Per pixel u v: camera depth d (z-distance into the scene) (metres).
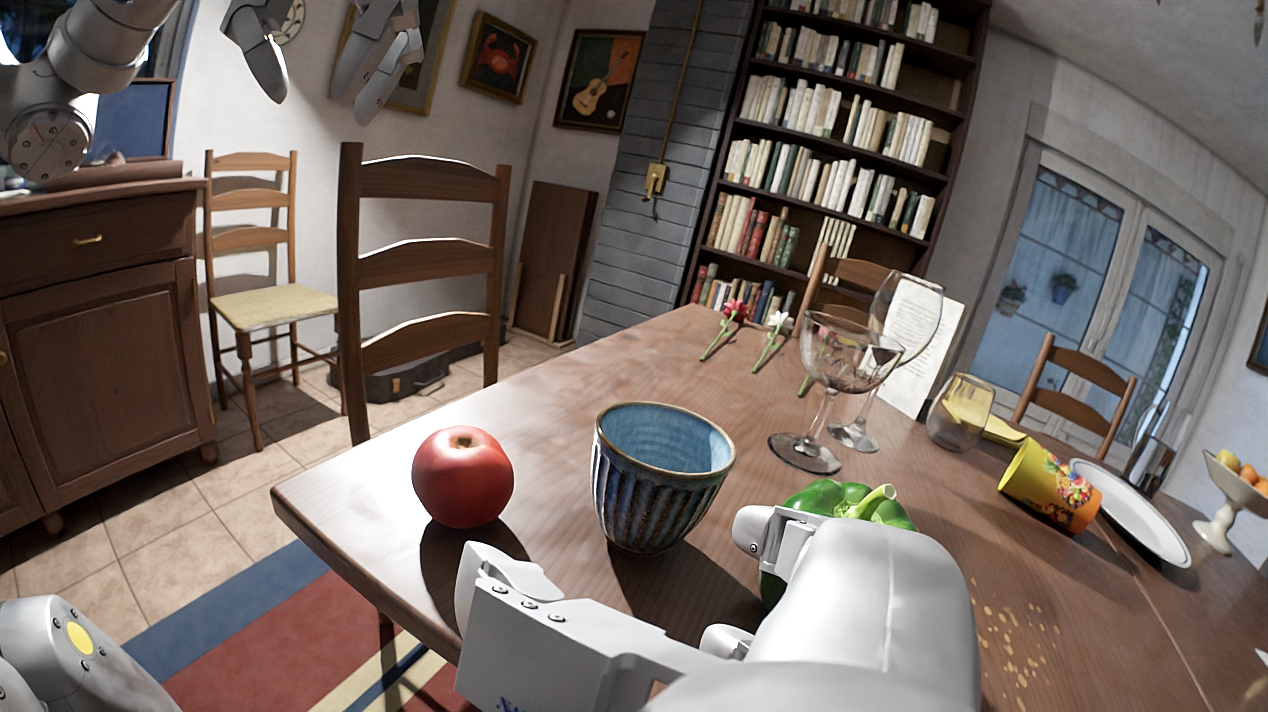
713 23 1.761
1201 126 0.965
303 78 1.211
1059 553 0.365
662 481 0.227
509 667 0.075
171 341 0.842
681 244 2.173
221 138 1.036
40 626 0.095
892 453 0.517
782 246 2.044
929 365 0.640
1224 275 1.209
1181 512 0.585
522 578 0.096
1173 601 0.288
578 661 0.069
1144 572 0.344
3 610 0.079
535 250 2.663
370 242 1.880
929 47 1.470
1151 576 0.337
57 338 0.509
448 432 0.253
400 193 0.615
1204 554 0.411
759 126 1.893
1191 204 1.226
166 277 0.775
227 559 0.834
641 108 2.030
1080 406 1.027
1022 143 1.632
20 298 0.390
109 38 0.090
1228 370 1.270
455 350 2.201
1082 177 1.542
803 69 1.725
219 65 0.885
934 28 1.435
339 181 0.516
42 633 0.094
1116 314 1.648
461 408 0.388
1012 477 0.448
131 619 0.548
